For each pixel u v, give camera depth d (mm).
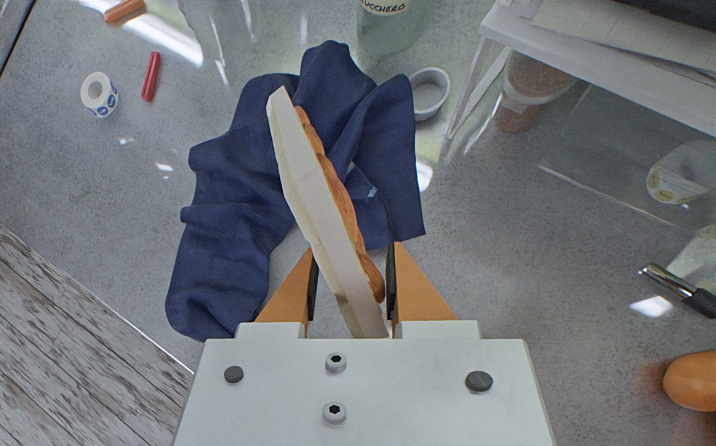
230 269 582
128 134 628
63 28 658
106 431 1606
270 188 546
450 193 495
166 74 605
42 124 677
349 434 106
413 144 500
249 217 559
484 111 481
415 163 504
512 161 474
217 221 562
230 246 578
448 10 489
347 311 165
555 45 326
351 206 145
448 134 487
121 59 628
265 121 526
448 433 100
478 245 487
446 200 496
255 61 563
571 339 462
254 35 563
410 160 506
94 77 618
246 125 555
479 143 484
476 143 485
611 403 453
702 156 405
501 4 336
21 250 1708
